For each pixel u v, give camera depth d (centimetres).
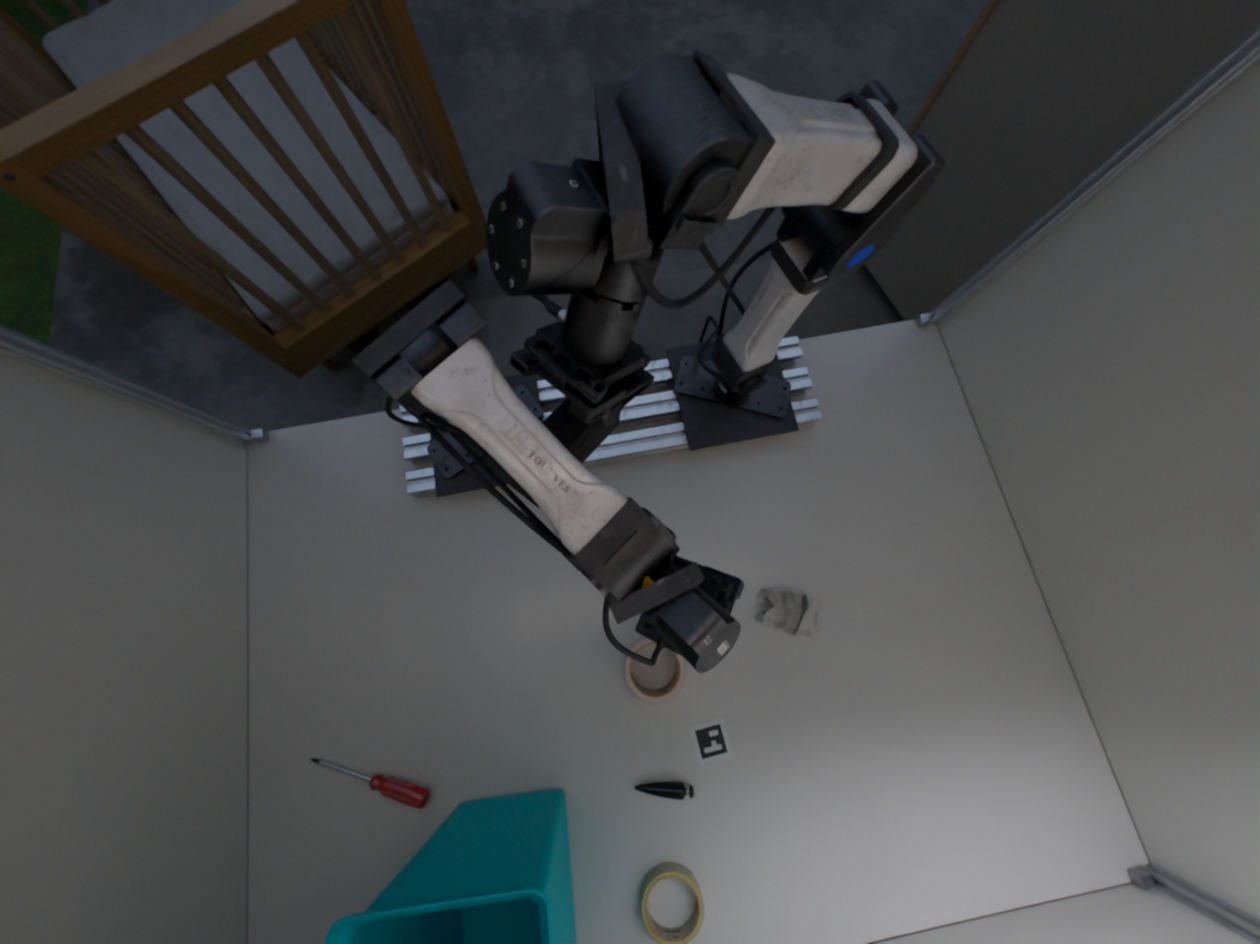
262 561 78.4
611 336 35.3
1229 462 52.4
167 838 58.2
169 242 120.0
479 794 70.6
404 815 69.9
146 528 62.5
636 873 68.4
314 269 130.7
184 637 65.0
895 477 82.6
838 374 87.1
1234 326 50.0
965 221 130.6
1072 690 74.7
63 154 77.2
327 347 141.7
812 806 70.6
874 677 74.9
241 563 77.0
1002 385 78.2
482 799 69.6
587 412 36.0
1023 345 73.3
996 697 74.3
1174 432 56.7
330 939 42.5
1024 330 72.7
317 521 80.0
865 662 75.4
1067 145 103.7
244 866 67.9
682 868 67.7
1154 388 57.8
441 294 33.6
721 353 67.0
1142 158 55.0
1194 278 52.4
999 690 74.6
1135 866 69.2
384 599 77.1
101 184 110.0
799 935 66.9
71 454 55.4
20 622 48.1
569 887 64.0
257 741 72.1
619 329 35.1
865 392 86.3
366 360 32.3
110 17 150.7
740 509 81.0
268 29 82.1
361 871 68.3
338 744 72.1
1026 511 78.1
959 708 73.9
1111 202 58.7
